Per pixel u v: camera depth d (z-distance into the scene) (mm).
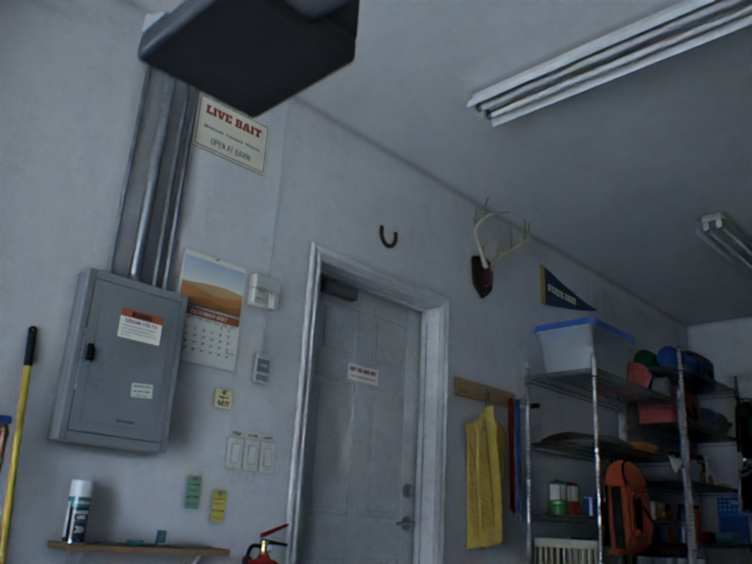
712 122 3150
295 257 2971
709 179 3653
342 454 3097
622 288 5334
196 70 375
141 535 2244
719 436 5125
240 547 2501
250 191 2862
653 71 2831
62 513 2079
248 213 2833
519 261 4297
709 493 5665
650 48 2578
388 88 3053
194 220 2637
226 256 2712
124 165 2465
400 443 3384
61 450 2115
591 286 4952
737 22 2425
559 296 4573
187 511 2380
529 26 2623
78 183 2326
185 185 2637
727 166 3514
